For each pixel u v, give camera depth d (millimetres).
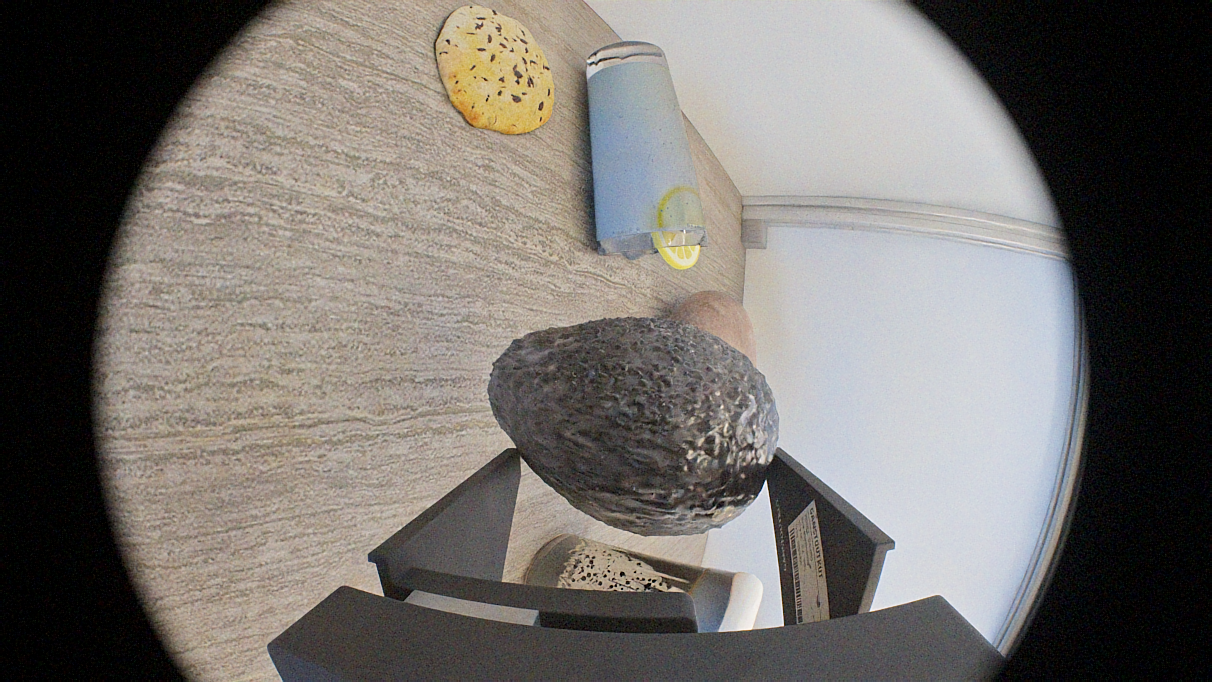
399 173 146
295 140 104
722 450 97
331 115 112
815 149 367
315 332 130
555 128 217
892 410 469
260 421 115
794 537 94
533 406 115
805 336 548
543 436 113
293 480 128
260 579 113
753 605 186
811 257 535
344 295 138
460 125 164
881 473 476
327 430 139
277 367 119
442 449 191
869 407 490
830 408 527
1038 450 314
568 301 255
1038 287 307
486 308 202
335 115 113
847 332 509
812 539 82
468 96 153
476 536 97
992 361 368
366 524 157
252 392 111
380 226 145
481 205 186
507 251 207
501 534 115
